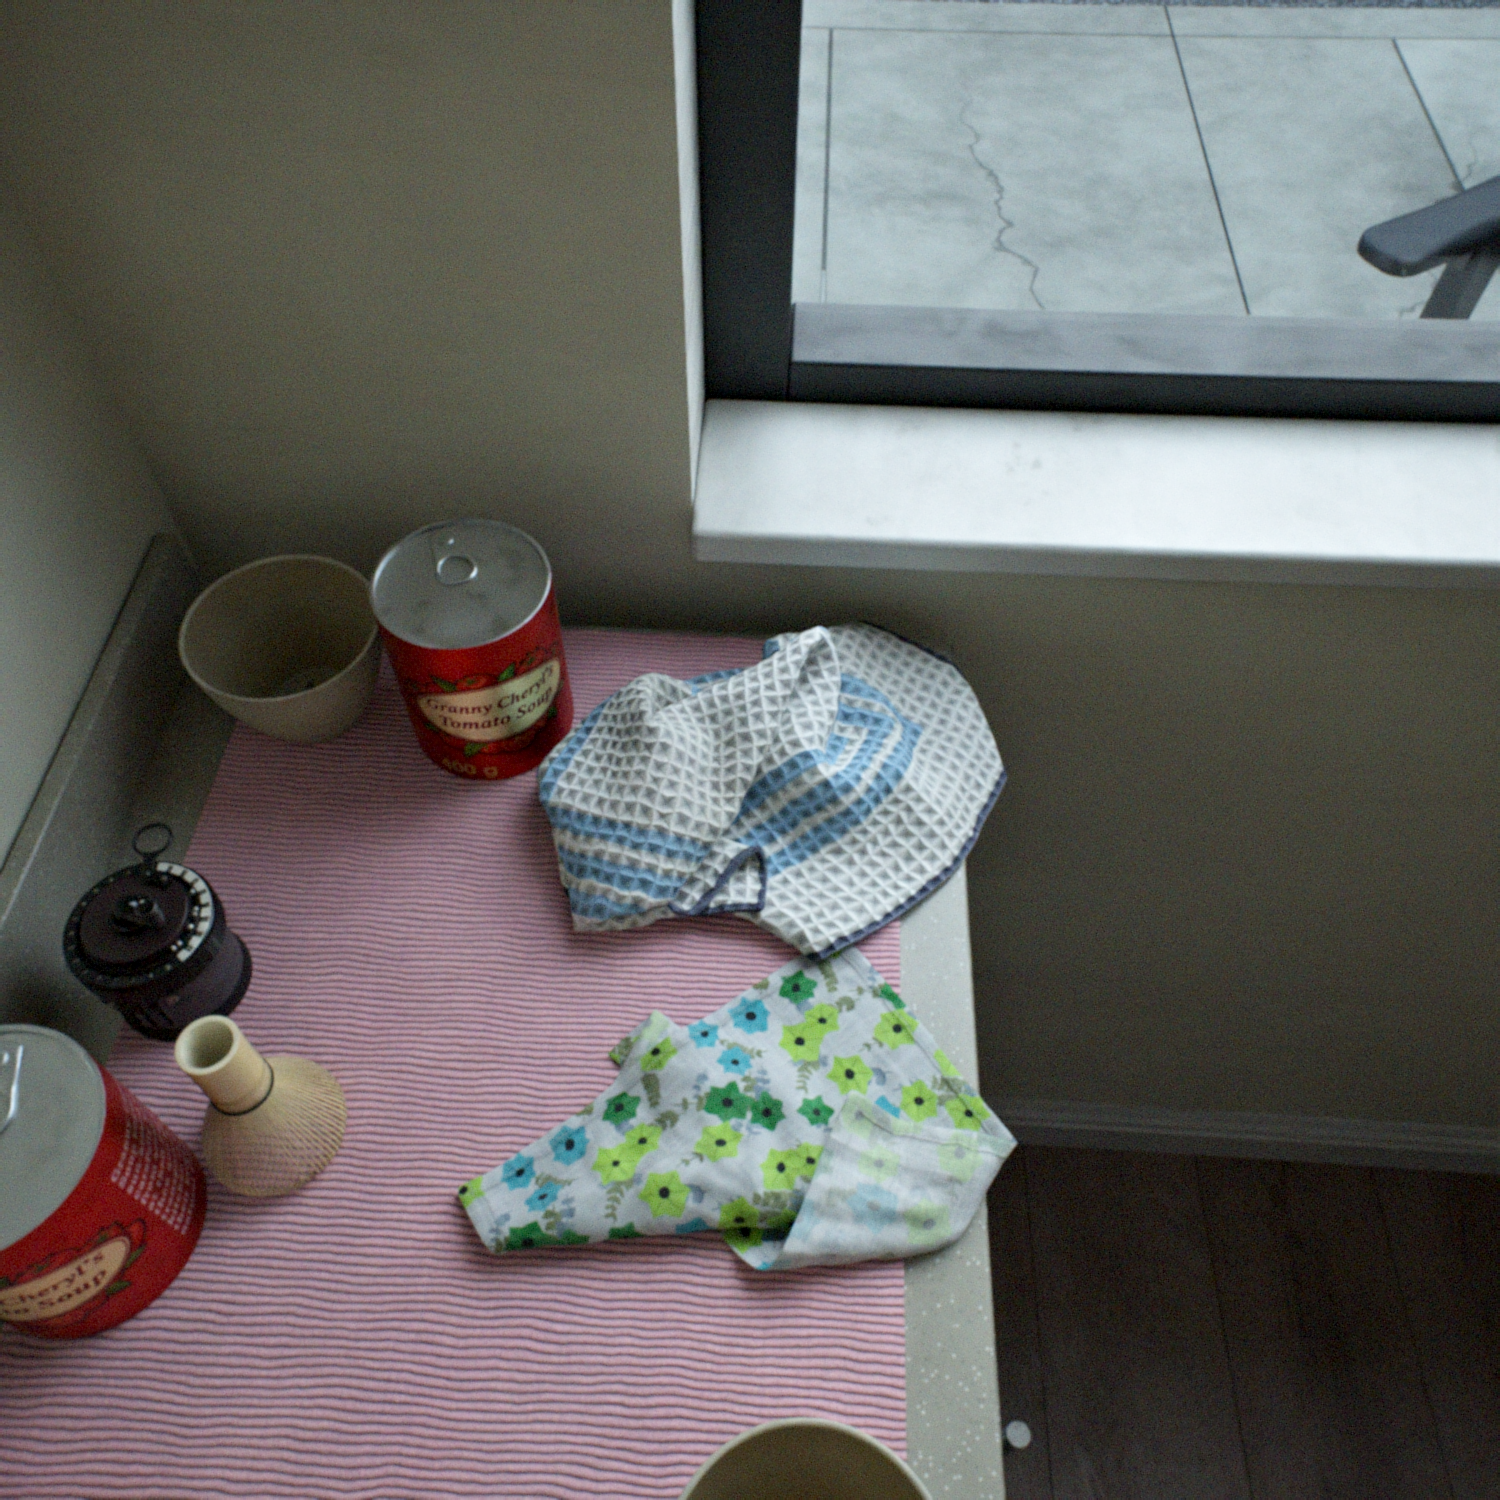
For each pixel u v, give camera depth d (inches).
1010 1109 55.71
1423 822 36.49
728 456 28.83
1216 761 34.62
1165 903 41.01
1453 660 30.83
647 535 28.71
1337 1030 48.02
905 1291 21.21
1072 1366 53.12
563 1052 23.41
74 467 24.99
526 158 21.66
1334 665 31.17
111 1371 20.34
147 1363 20.40
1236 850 38.21
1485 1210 57.04
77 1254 18.51
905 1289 21.23
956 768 27.25
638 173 21.77
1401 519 27.77
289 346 25.05
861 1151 22.02
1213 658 31.18
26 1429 19.89
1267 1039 49.03
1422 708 32.35
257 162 22.01
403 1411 20.01
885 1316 20.84
